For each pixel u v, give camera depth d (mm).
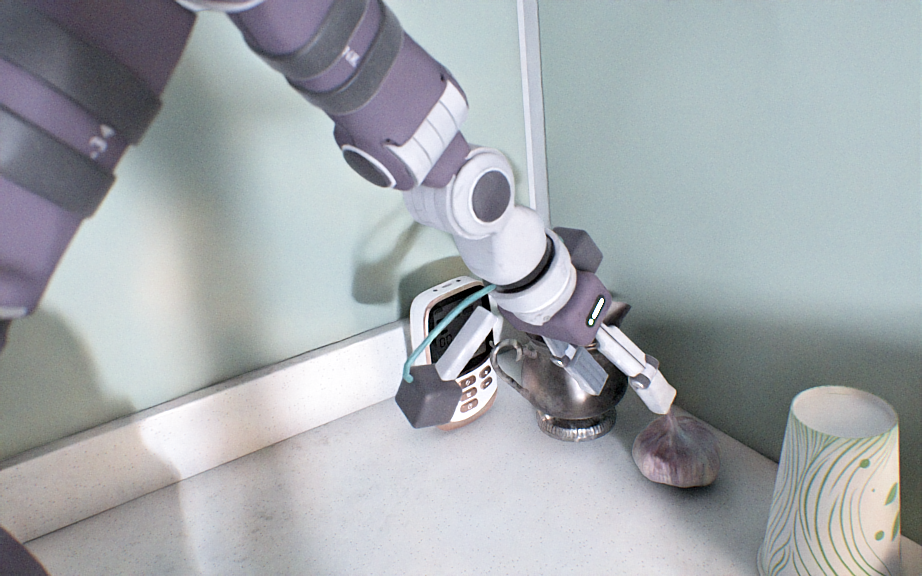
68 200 246
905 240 486
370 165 371
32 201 239
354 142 367
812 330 560
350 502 627
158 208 612
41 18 228
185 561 587
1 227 234
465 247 441
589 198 716
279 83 631
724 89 564
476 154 399
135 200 602
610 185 688
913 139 465
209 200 629
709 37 562
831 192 518
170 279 631
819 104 508
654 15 597
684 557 548
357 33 318
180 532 614
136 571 582
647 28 606
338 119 352
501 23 714
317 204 675
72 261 592
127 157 591
